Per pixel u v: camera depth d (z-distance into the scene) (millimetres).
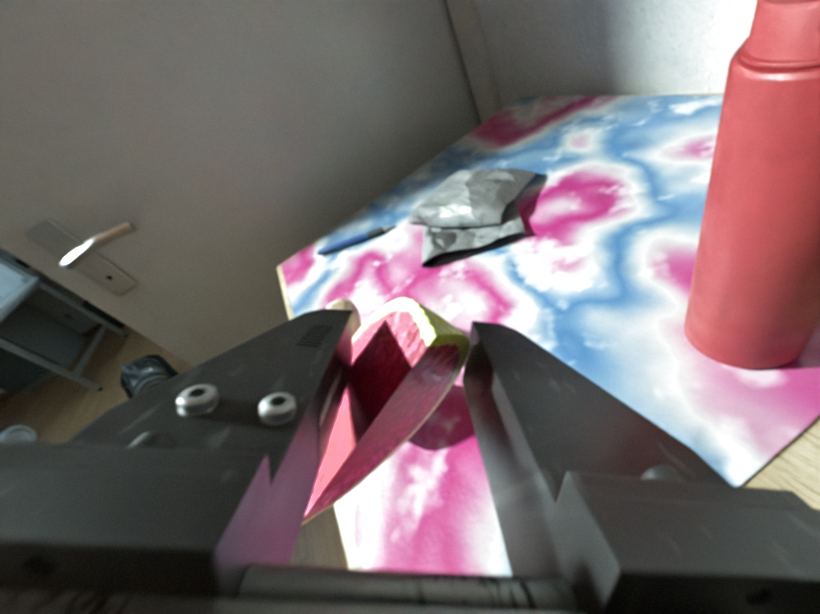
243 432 56
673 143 341
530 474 58
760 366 179
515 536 62
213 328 732
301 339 90
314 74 602
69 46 460
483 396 93
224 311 726
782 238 126
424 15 638
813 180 108
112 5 461
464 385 119
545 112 524
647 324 226
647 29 401
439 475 218
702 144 322
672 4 366
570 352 237
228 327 746
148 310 657
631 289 248
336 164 690
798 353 174
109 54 480
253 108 585
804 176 109
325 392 79
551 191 374
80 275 583
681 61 392
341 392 103
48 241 540
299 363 78
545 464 56
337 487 106
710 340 185
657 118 382
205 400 59
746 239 135
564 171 391
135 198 568
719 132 127
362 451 101
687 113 365
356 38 605
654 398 195
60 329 3576
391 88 671
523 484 61
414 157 760
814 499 144
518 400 73
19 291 2571
